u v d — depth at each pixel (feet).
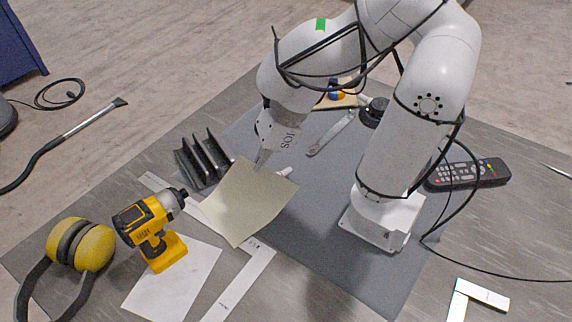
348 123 3.496
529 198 2.916
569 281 2.475
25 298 2.462
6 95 8.716
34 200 6.733
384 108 3.396
